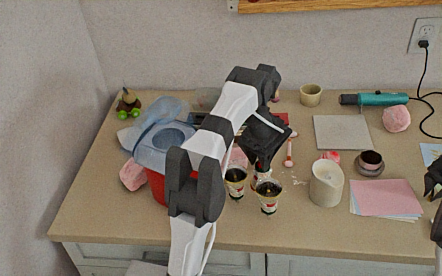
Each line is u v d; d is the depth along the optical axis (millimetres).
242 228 957
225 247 945
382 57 1257
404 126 1120
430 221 923
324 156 1016
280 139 886
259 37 1259
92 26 1309
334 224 944
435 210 950
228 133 679
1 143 908
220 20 1236
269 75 769
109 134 1268
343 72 1309
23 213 992
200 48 1312
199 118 1255
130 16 1267
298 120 1234
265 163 917
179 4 1218
